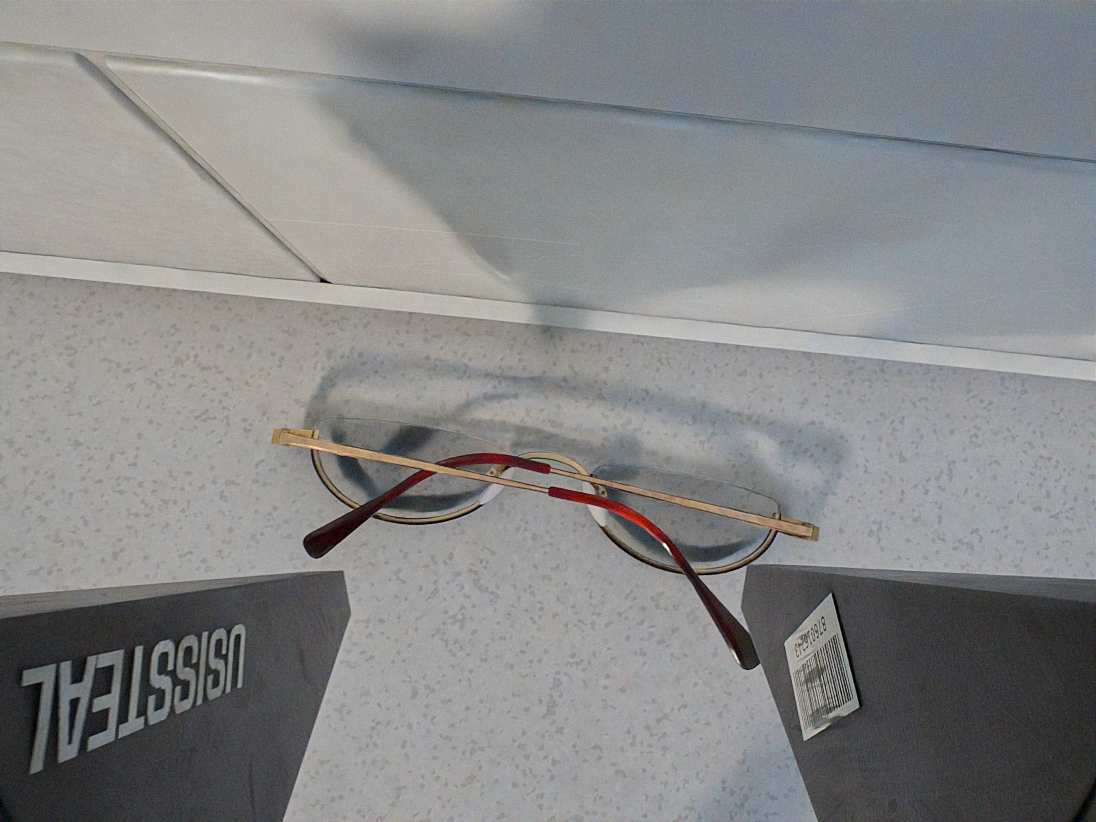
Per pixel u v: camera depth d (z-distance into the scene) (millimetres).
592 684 173
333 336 179
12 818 50
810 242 115
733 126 81
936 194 92
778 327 178
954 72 65
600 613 175
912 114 73
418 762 170
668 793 172
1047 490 182
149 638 68
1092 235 100
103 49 75
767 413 181
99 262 174
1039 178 85
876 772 83
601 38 65
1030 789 56
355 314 180
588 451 179
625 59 68
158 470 174
